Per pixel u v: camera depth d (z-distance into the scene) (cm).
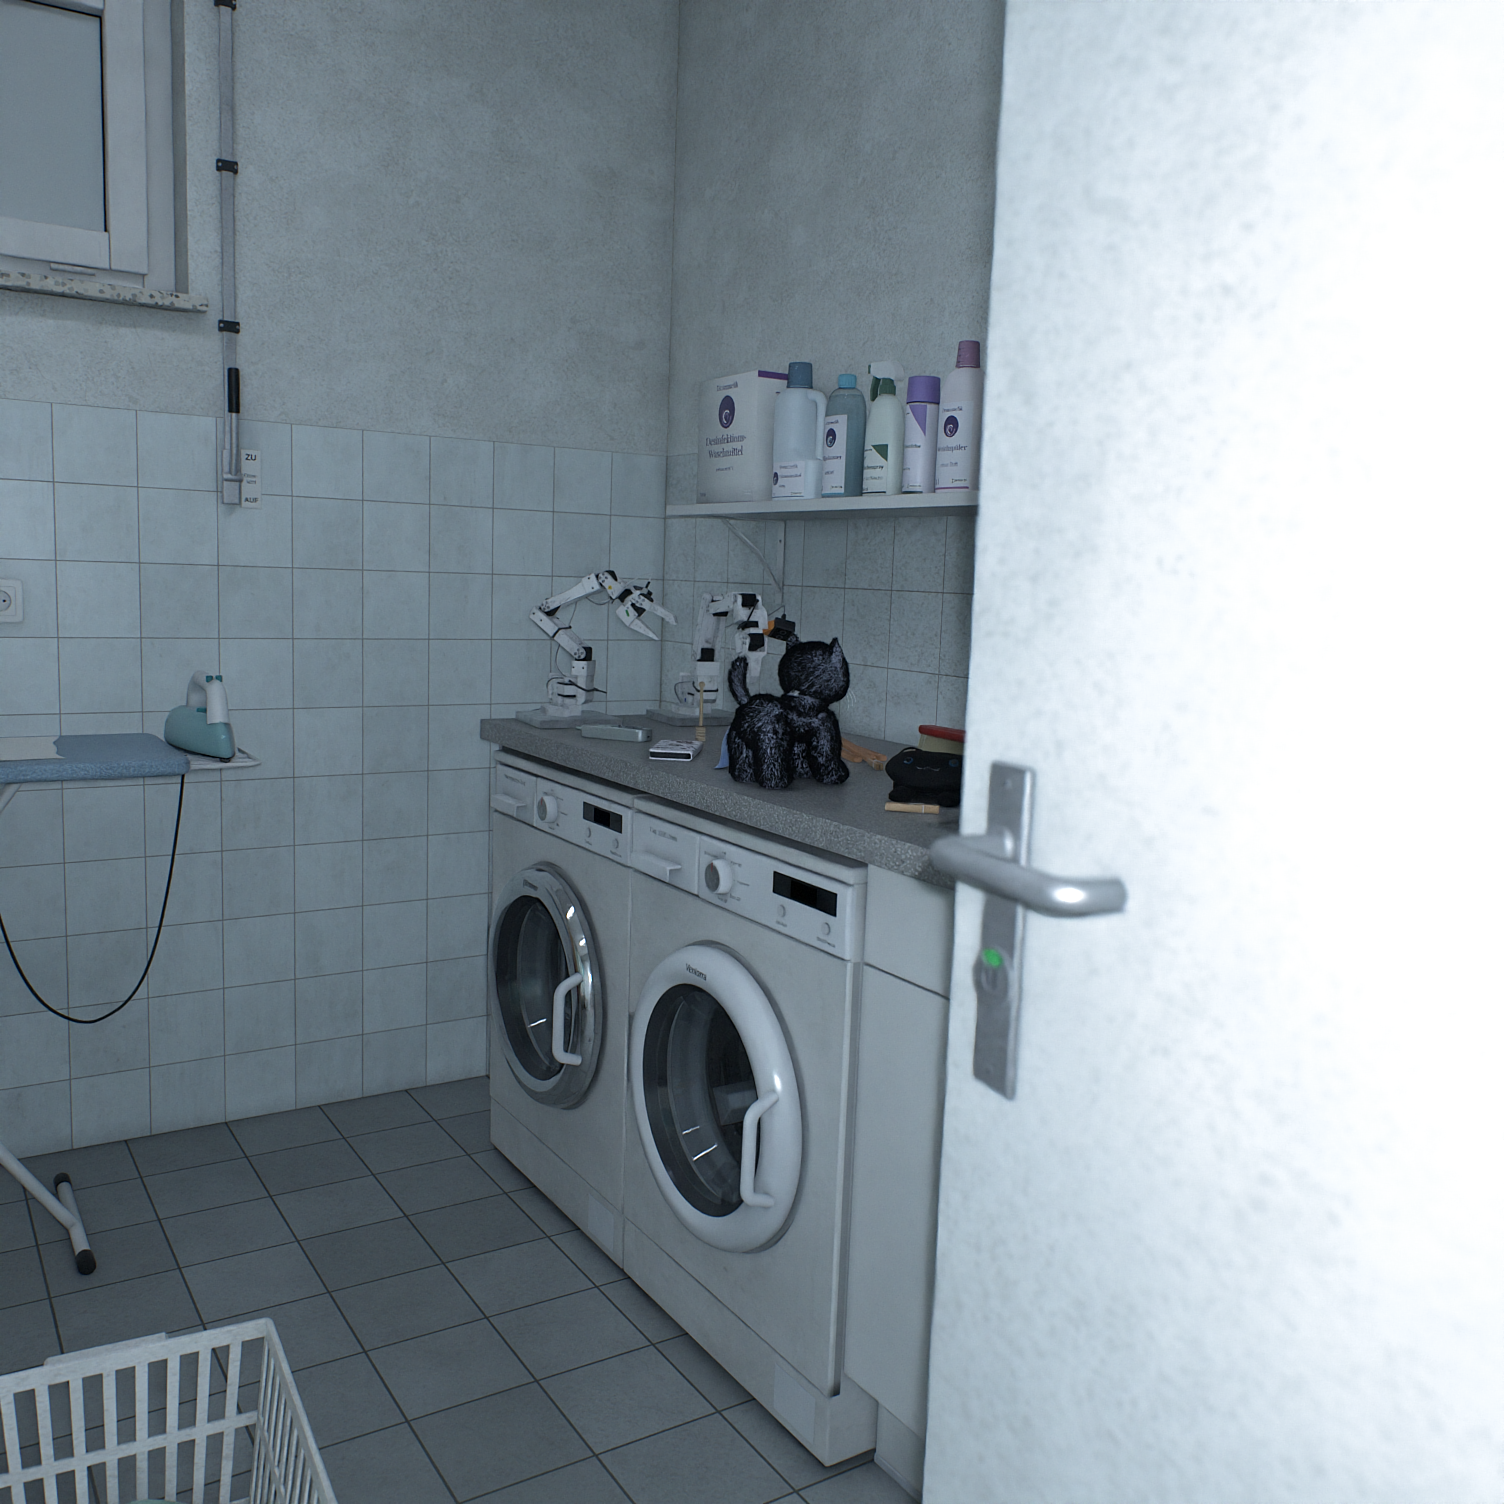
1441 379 59.9
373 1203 259.2
